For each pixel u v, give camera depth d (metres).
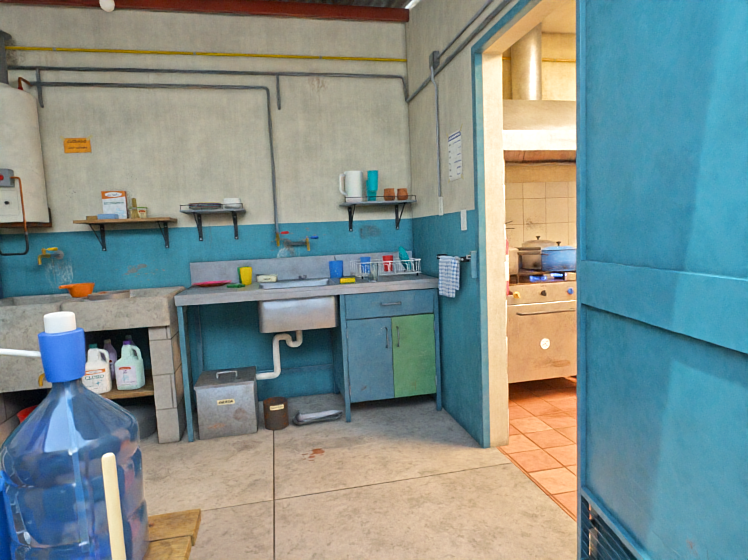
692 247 1.045
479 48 2.328
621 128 1.299
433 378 3.134
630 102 1.252
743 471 0.932
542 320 3.168
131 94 3.150
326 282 3.373
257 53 3.293
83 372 1.065
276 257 3.443
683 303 1.057
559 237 3.906
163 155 3.224
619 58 1.292
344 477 2.349
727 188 0.939
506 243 2.725
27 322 2.585
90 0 2.955
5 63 2.819
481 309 2.513
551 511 1.992
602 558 1.651
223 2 3.117
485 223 2.474
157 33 3.151
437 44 2.876
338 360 3.256
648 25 1.160
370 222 3.566
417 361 3.100
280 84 3.343
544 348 3.188
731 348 0.925
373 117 3.501
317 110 3.412
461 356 2.822
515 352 3.147
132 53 3.130
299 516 2.037
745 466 0.926
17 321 2.575
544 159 3.763
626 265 1.283
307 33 3.351
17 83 3.007
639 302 1.225
